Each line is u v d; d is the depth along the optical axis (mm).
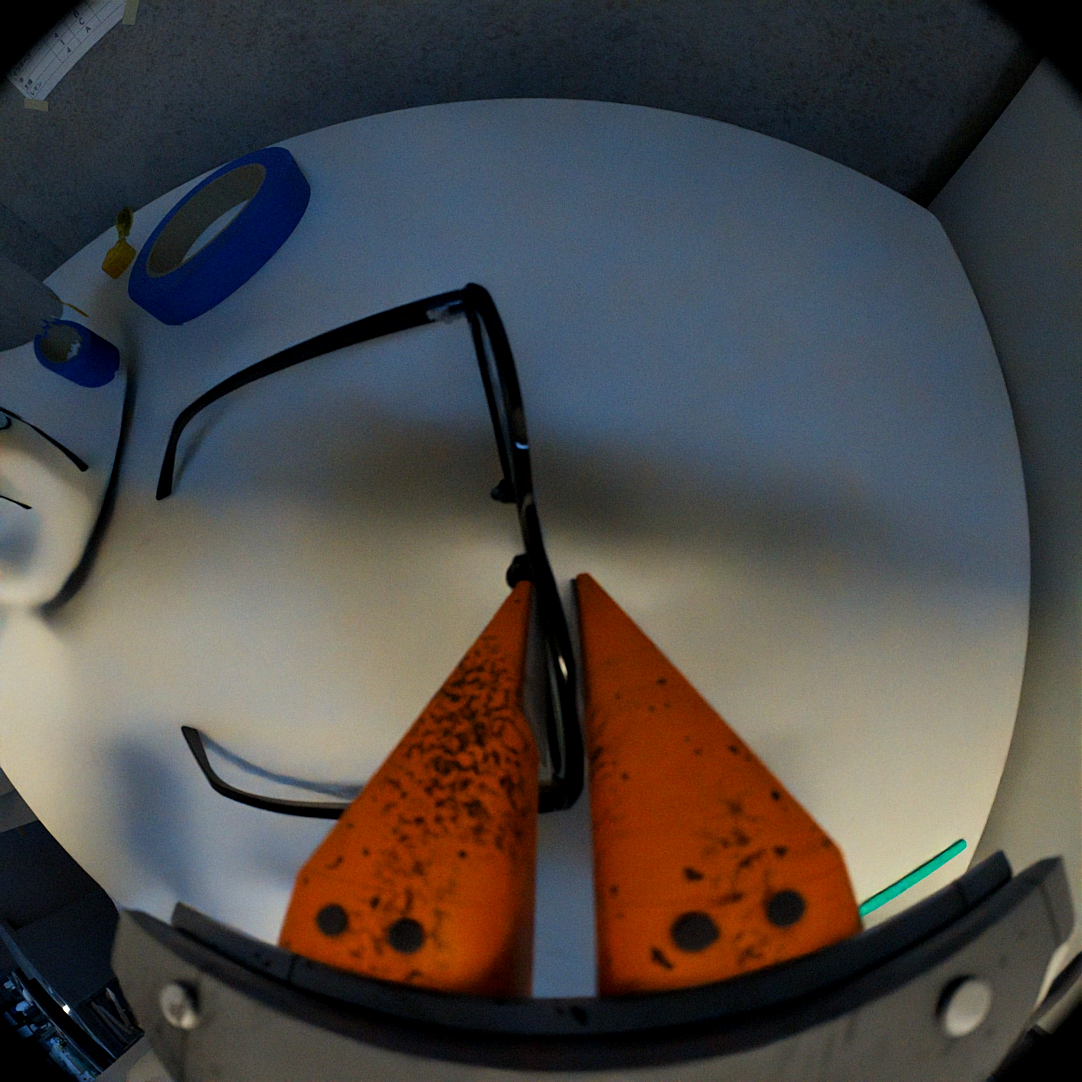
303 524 129
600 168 143
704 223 137
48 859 577
